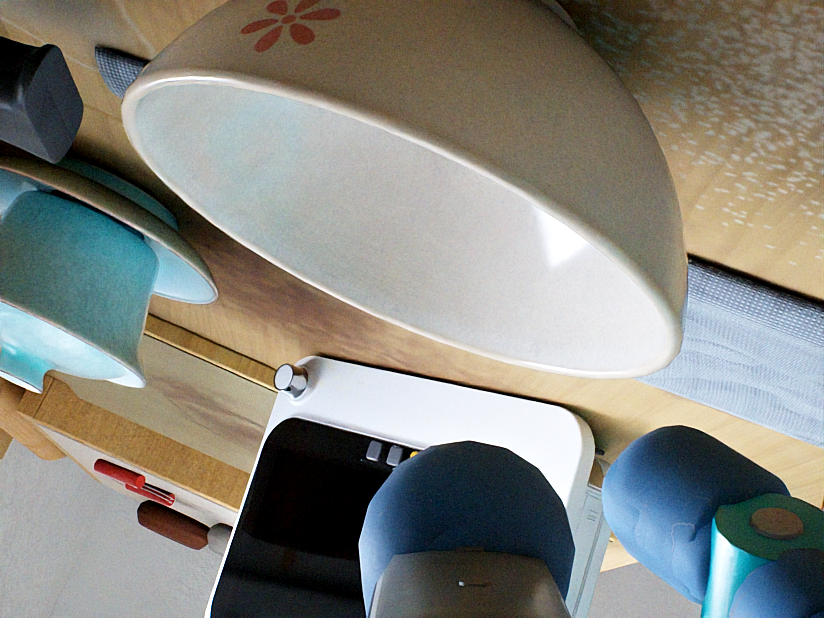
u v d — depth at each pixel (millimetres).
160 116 309
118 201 554
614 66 319
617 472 165
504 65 251
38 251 562
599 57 278
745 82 301
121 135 528
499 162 240
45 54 381
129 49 439
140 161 550
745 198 354
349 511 681
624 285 323
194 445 1291
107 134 534
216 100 323
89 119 526
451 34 252
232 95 325
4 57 395
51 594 2837
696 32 290
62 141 422
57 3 428
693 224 383
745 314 407
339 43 248
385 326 632
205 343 840
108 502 2984
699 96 315
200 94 317
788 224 357
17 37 473
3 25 468
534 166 243
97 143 551
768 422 510
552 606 88
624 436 636
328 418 718
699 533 154
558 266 343
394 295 361
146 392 1083
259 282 654
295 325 707
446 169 351
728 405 511
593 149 252
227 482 1368
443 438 661
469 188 352
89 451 1425
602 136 256
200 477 1367
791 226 358
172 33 412
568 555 109
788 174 332
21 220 572
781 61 287
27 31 463
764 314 402
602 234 248
